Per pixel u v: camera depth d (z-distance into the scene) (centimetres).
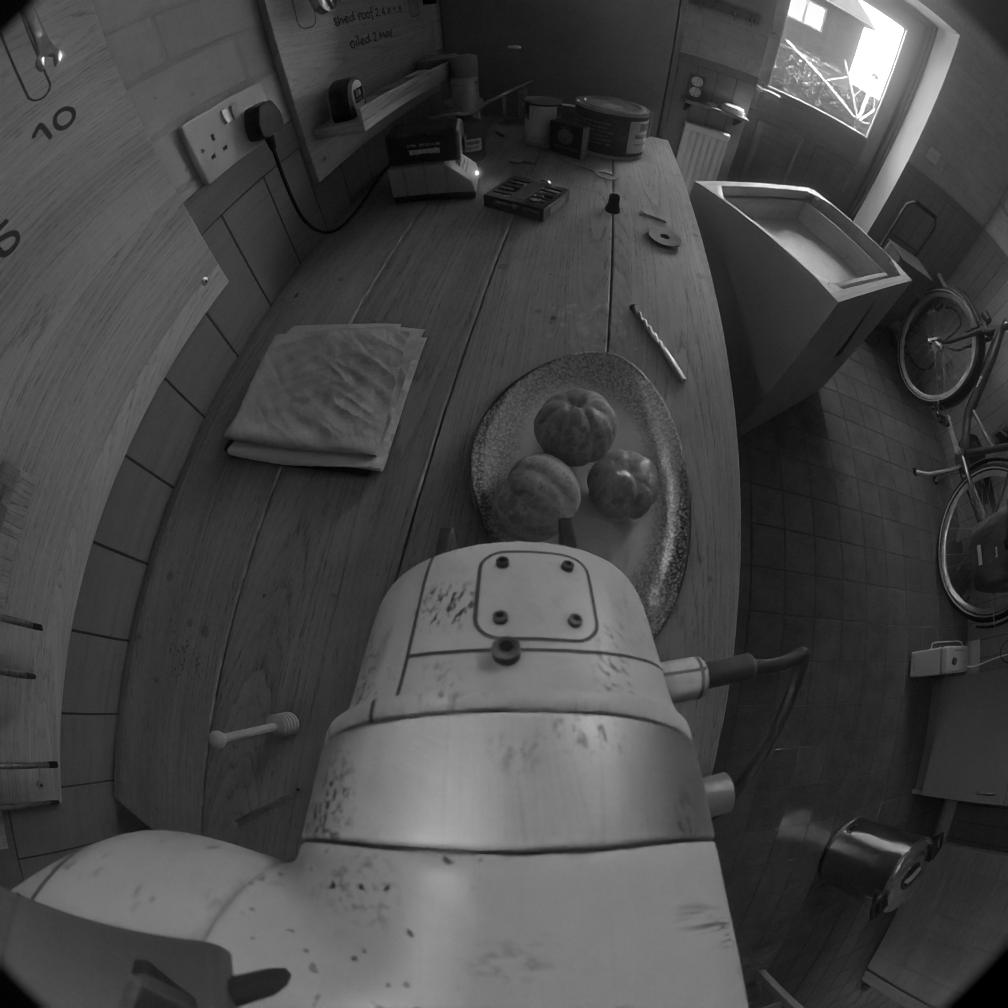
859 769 87.4
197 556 34.2
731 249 88.7
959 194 62.3
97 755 23.2
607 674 7.0
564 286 45.3
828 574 117.2
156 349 29.6
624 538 33.1
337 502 35.9
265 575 33.5
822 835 79.5
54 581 20.6
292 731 27.7
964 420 97.8
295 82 29.2
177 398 35.4
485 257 47.8
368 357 40.2
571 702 5.2
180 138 20.9
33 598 18.0
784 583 117.7
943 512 112.5
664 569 31.5
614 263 47.1
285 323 45.1
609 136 56.7
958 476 121.9
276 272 45.9
